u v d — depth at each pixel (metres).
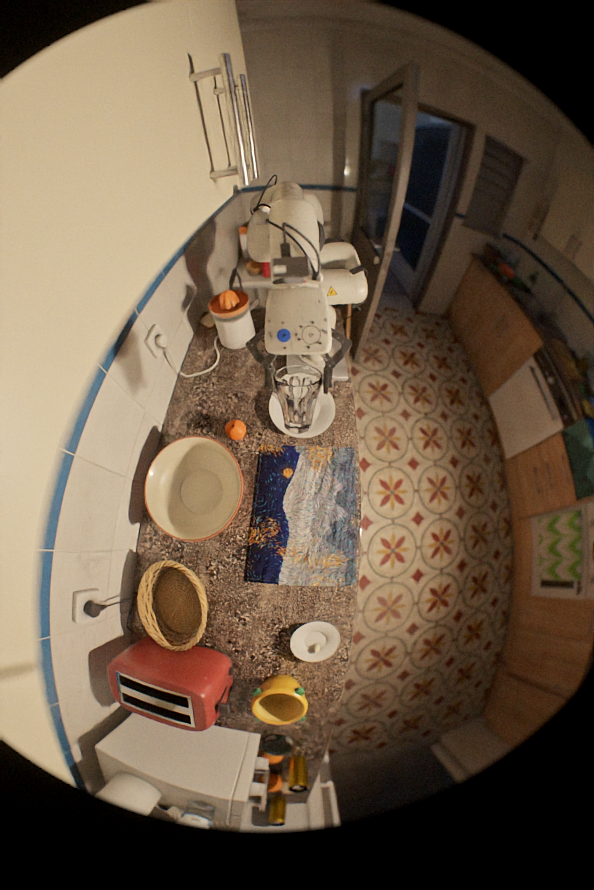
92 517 0.385
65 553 0.289
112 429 0.477
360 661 0.800
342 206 1.366
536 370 0.874
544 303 0.914
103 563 0.387
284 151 1.010
